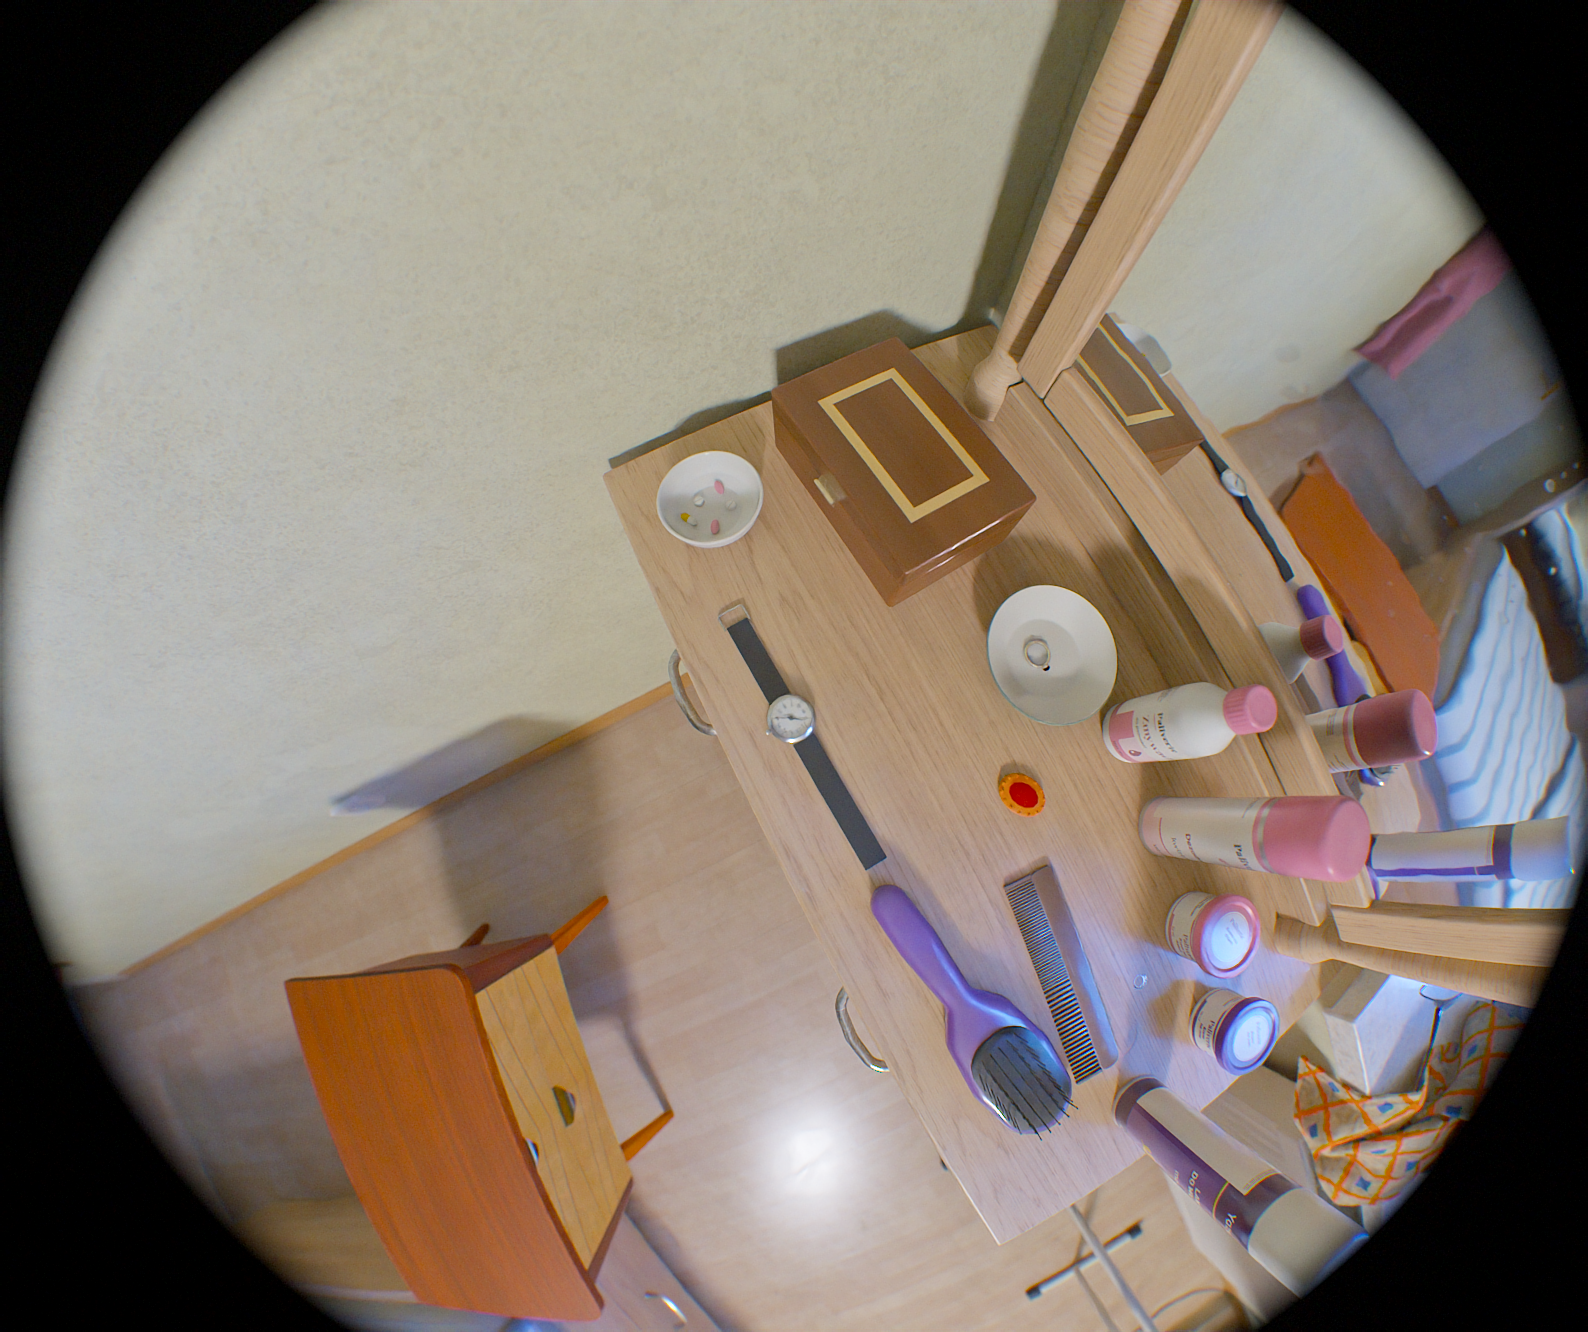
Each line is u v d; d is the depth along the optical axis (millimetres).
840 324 408
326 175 134
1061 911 324
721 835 1095
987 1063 282
